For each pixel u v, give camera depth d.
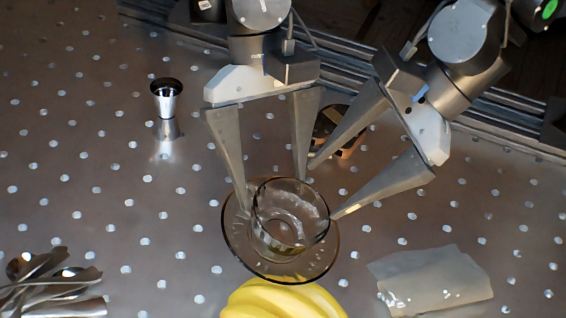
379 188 0.823
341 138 0.890
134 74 1.263
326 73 1.268
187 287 0.981
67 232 1.023
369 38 2.902
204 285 0.986
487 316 0.993
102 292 0.963
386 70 0.775
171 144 1.158
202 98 1.237
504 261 1.060
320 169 1.151
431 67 0.814
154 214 1.060
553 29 3.078
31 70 1.247
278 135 1.194
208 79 1.272
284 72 0.792
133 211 1.060
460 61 0.738
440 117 0.806
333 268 1.025
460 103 0.807
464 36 0.740
